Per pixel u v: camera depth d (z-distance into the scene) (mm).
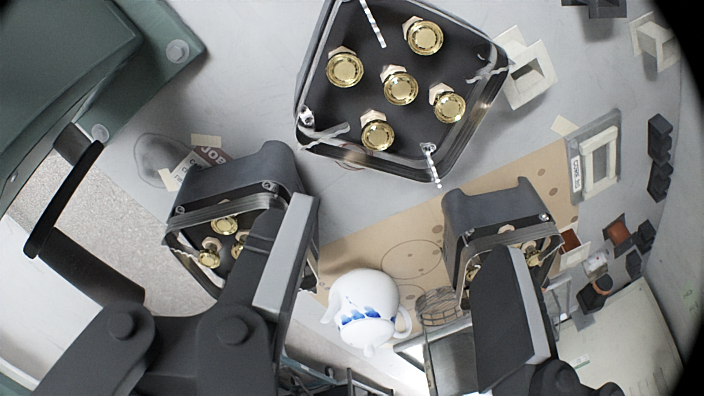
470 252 305
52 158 1281
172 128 294
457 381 540
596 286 504
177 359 51
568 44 240
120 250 1753
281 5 227
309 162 331
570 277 491
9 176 101
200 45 236
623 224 407
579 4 208
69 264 144
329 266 441
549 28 232
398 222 392
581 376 522
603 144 298
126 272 1898
